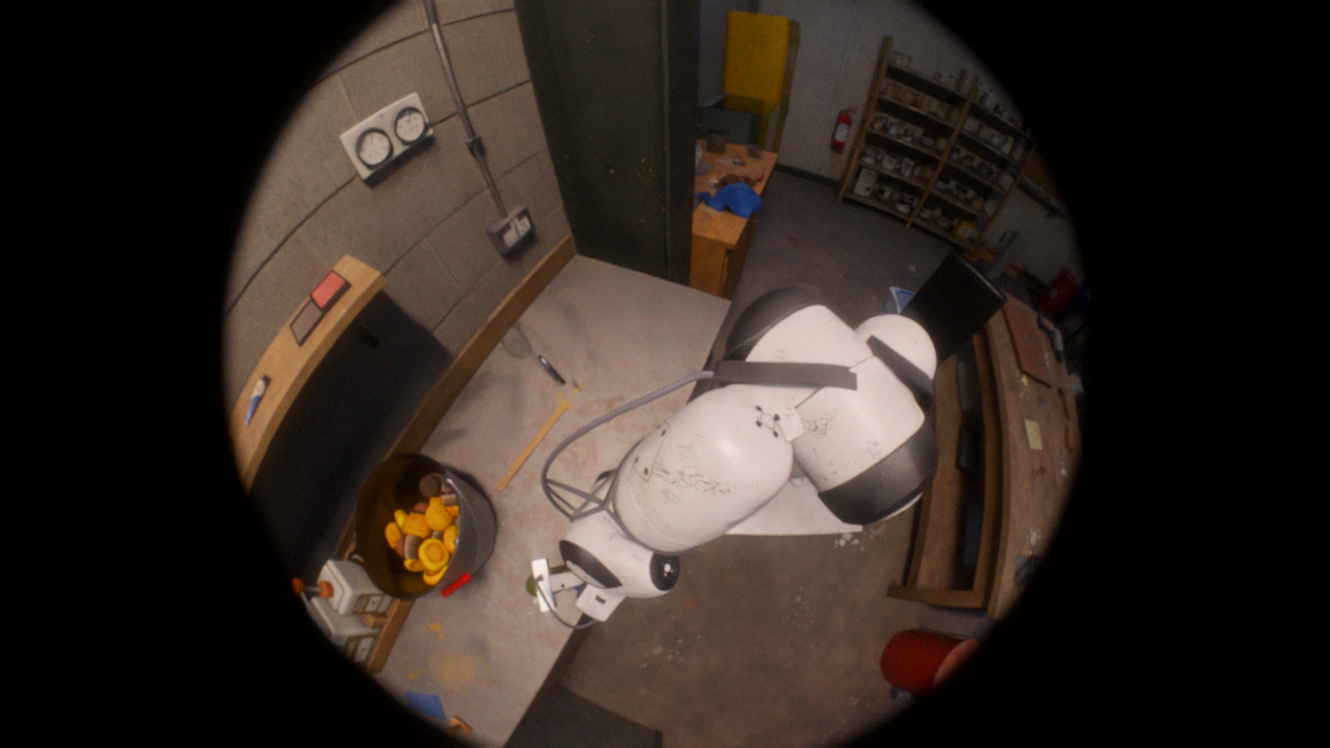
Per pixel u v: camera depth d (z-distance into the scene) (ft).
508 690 1.461
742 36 5.340
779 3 6.031
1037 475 2.205
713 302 3.473
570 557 1.203
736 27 5.194
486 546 1.970
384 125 1.310
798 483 2.327
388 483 1.881
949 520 3.636
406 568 1.702
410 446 2.451
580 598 1.339
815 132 9.293
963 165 6.487
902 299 6.154
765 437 0.616
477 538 1.732
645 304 3.491
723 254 4.266
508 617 1.824
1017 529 1.938
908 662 2.449
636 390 2.910
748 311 0.843
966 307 3.715
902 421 0.561
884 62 5.409
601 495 1.451
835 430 0.610
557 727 2.190
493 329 3.122
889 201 9.161
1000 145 5.543
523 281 3.339
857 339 0.706
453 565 1.496
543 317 3.452
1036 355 3.083
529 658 1.645
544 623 1.818
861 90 7.250
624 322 3.361
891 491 0.514
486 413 2.814
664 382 2.945
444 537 1.842
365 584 1.415
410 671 1.389
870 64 6.378
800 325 0.737
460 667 1.519
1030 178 5.407
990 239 8.191
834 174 10.221
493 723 1.246
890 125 6.977
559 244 3.676
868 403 0.590
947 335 4.144
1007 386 2.967
